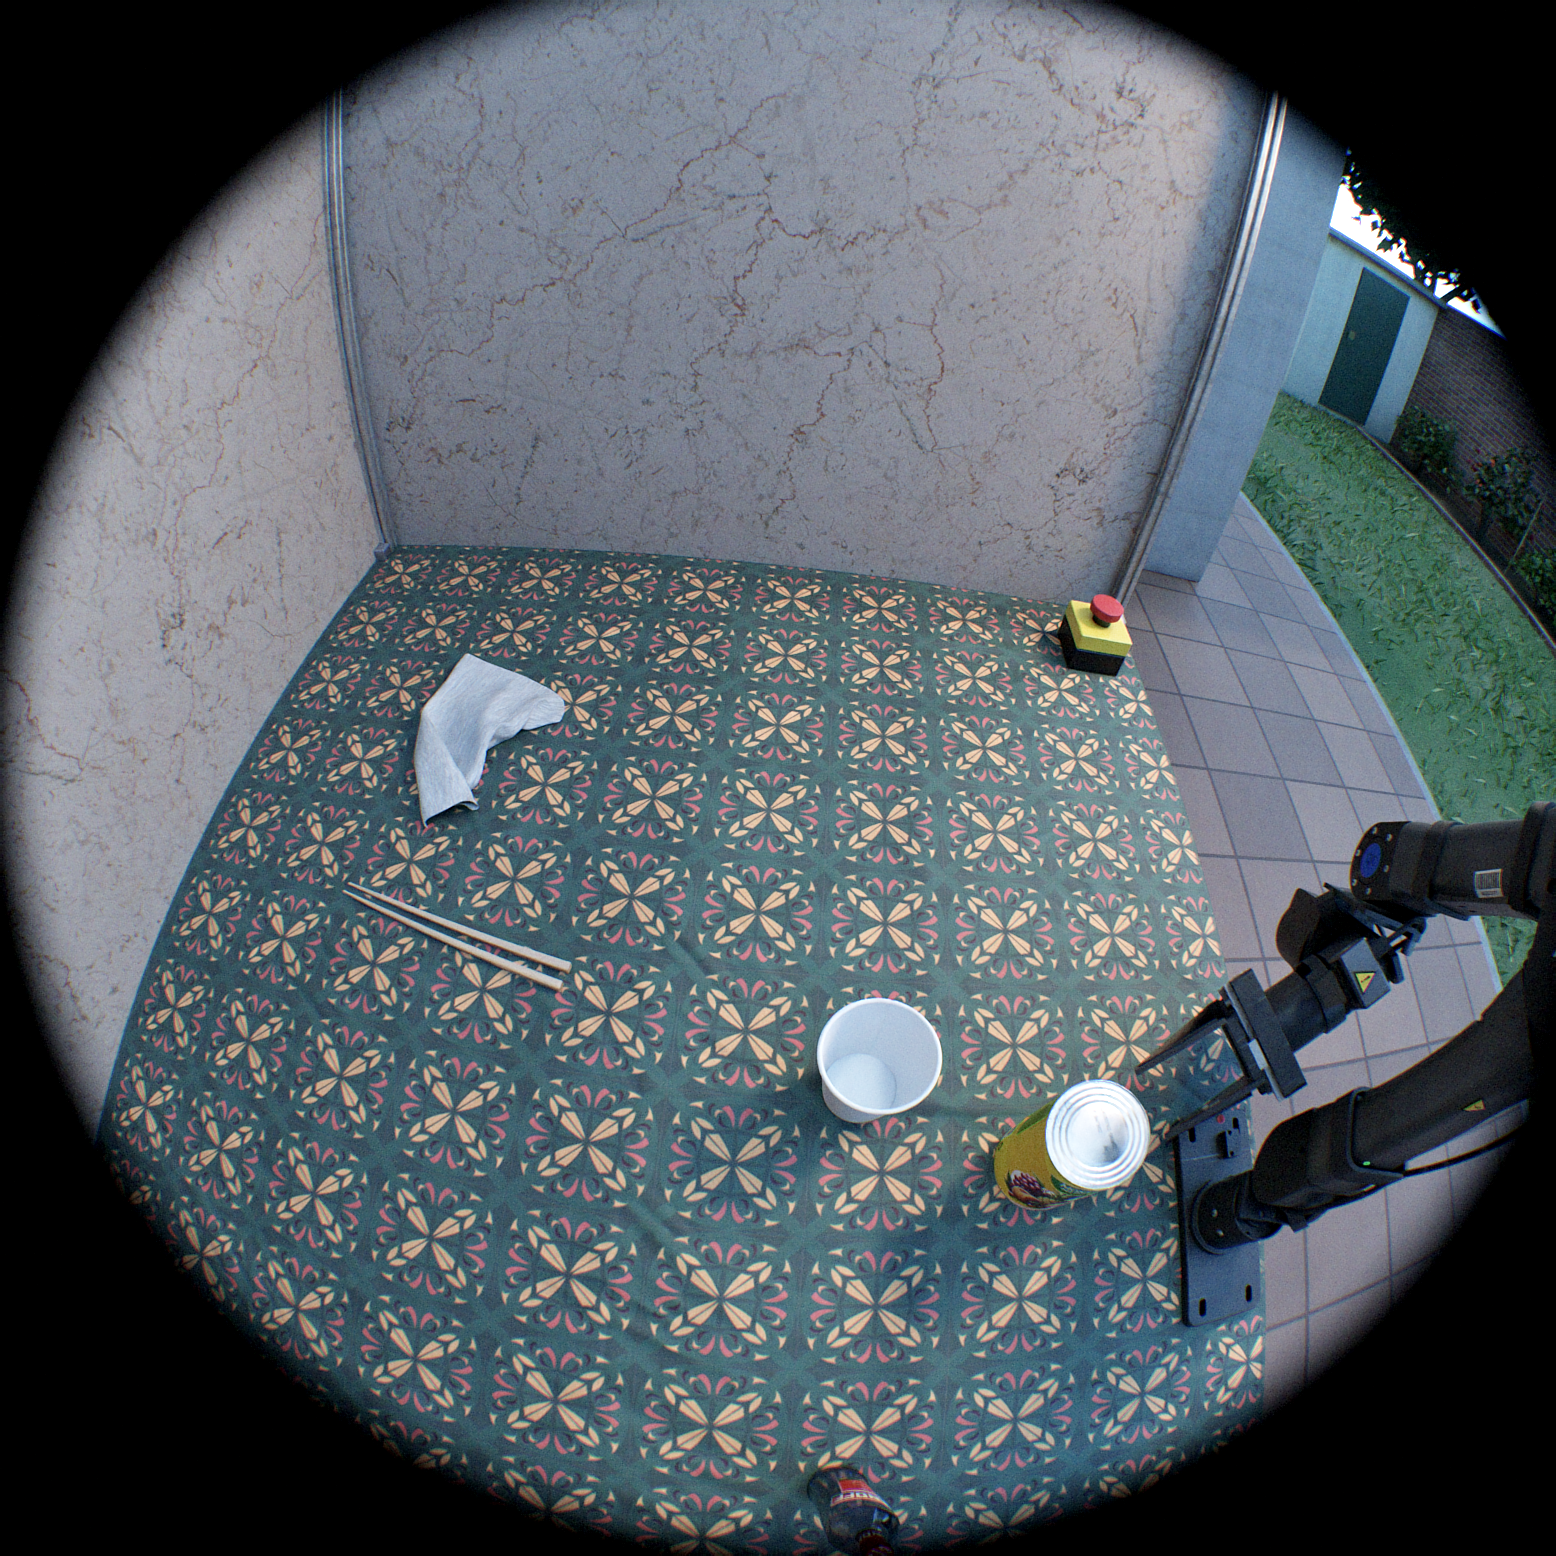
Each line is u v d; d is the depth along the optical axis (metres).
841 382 0.721
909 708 0.761
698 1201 0.429
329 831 0.585
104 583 0.374
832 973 0.559
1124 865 0.651
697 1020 0.522
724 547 0.894
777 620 0.835
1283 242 1.452
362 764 0.641
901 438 0.767
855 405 0.741
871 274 0.623
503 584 0.843
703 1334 0.363
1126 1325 0.367
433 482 0.819
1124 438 0.732
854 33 0.412
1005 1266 0.407
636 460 0.803
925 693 0.778
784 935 0.578
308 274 0.527
